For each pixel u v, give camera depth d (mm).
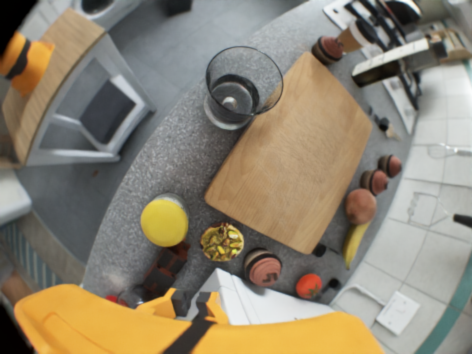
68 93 670
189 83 1017
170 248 213
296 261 326
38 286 511
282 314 220
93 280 194
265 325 66
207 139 248
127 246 219
